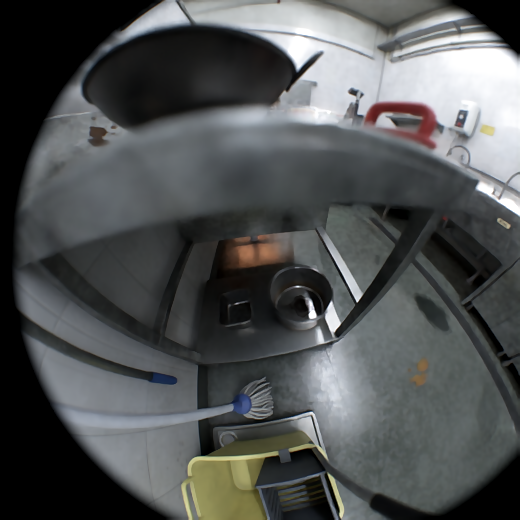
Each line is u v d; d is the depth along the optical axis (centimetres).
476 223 74.9
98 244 17.6
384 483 21.0
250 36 6.1
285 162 7.8
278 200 9.4
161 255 42.8
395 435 37.8
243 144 6.5
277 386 56.5
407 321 84.0
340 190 10.0
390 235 162.0
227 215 55.9
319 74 154.6
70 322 8.4
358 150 8.1
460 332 74.4
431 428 36.0
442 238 157.8
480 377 47.8
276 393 54.1
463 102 68.4
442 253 146.6
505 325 51.9
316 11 69.9
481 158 85.6
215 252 104.4
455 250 141.0
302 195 9.6
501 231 56.7
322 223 72.3
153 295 35.8
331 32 100.1
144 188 5.9
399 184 10.7
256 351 53.6
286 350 55.3
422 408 45.0
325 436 40.8
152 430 15.2
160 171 5.7
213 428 37.6
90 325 12.7
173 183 6.5
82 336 10.1
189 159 6.0
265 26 82.6
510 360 42.6
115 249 22.7
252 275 82.5
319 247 133.3
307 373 62.1
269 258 118.4
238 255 117.9
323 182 9.3
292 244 133.4
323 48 121.4
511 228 49.3
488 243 67.4
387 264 29.4
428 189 11.8
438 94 96.9
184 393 34.8
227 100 12.3
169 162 5.7
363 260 125.3
